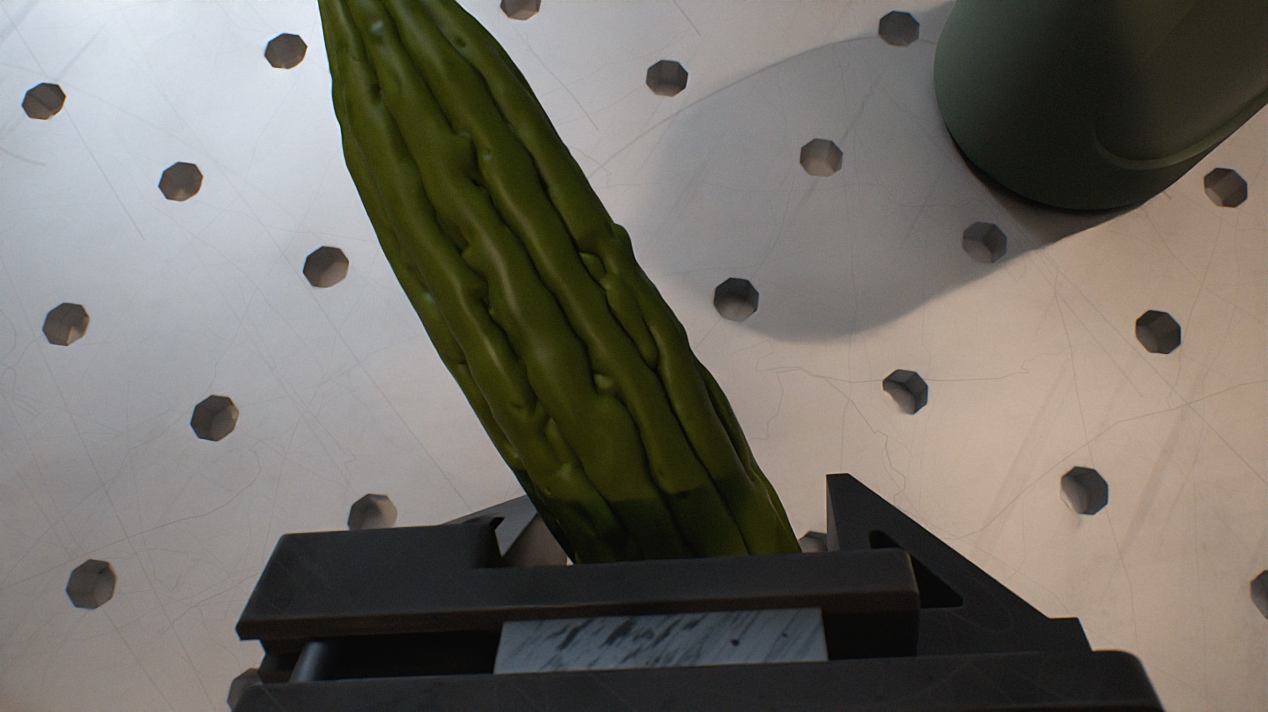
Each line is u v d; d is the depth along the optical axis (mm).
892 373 260
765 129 278
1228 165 273
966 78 252
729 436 157
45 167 276
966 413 253
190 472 250
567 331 140
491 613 121
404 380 257
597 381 143
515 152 139
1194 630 237
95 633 239
